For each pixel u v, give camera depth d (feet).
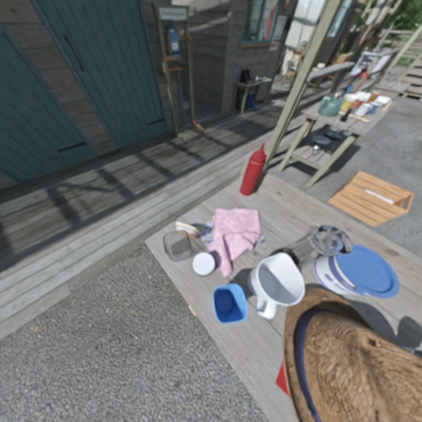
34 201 5.225
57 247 4.210
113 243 4.317
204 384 2.686
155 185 5.841
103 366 2.800
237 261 1.310
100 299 3.460
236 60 8.565
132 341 3.023
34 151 5.487
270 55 10.007
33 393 2.585
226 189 1.863
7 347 2.934
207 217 1.594
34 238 4.365
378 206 4.448
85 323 3.186
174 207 5.182
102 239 4.386
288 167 6.734
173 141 7.968
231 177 6.227
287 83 15.880
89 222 4.746
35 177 5.984
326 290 1.099
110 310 3.335
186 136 7.823
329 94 4.502
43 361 2.825
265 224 1.554
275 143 5.263
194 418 2.456
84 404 2.522
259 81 9.736
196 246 1.389
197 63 9.636
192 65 9.998
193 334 3.109
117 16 4.746
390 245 1.119
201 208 1.668
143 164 6.658
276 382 0.875
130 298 3.484
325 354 0.762
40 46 4.193
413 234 4.700
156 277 3.777
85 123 5.924
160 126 8.096
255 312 1.084
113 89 5.826
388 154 7.573
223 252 1.256
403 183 6.207
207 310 1.085
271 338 0.996
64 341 3.004
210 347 2.991
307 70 3.586
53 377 2.703
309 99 12.723
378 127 9.536
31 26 3.921
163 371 2.775
